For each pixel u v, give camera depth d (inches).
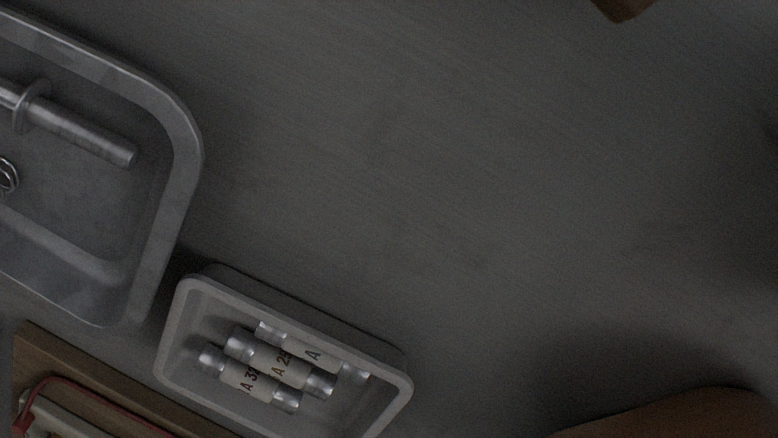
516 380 10.16
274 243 10.51
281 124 9.12
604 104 6.97
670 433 7.73
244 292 10.70
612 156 7.30
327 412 12.45
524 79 7.26
